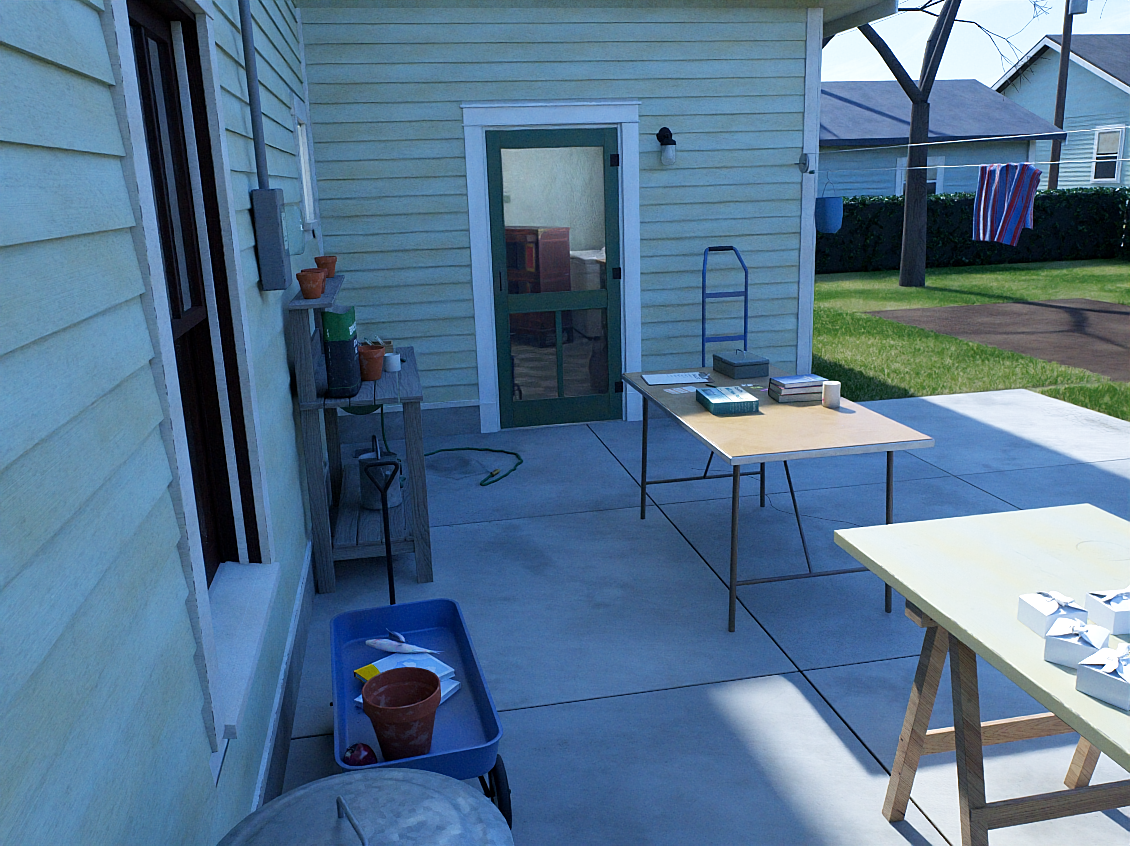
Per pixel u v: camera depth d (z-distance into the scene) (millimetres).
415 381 4061
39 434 1099
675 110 6139
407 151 5885
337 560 4287
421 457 3875
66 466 1192
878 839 2377
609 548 4318
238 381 2604
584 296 6338
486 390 6343
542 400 6454
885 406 6755
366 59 5710
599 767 2708
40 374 1133
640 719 2942
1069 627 1763
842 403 3827
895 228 15711
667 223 6317
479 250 6109
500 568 4135
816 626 3507
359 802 1496
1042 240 16284
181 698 1679
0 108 1068
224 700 2012
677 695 3071
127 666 1377
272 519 2965
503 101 5933
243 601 2484
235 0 3081
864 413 3657
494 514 4814
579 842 2403
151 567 1533
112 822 1251
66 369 1221
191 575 1759
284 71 4534
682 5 6001
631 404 6558
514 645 3441
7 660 973
